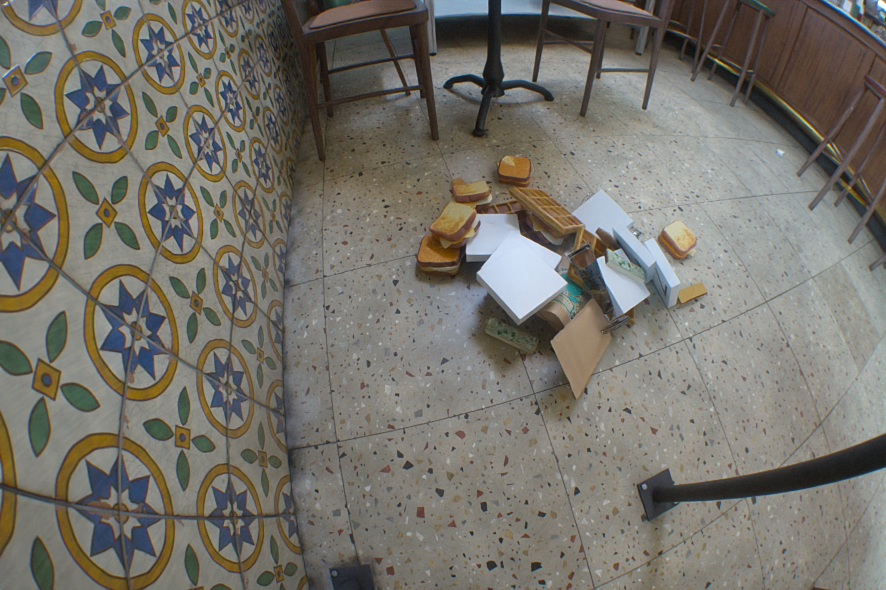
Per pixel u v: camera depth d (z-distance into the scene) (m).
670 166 0.979
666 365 0.626
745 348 0.623
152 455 0.247
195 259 0.420
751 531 0.409
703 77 1.597
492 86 1.096
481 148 1.027
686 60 1.786
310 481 0.551
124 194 0.265
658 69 1.554
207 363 0.405
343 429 0.603
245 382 0.501
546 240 0.731
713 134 1.135
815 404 0.513
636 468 0.528
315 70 1.061
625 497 0.503
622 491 0.510
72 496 0.125
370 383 0.649
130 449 0.218
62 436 0.138
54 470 0.116
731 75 1.569
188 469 0.298
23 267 0.120
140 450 0.232
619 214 0.745
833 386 0.521
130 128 0.264
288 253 0.839
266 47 0.795
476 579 0.454
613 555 0.450
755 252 0.772
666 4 0.748
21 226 0.115
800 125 1.155
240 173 0.610
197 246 0.429
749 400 0.558
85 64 0.154
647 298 0.712
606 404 0.598
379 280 0.775
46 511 0.090
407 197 0.917
